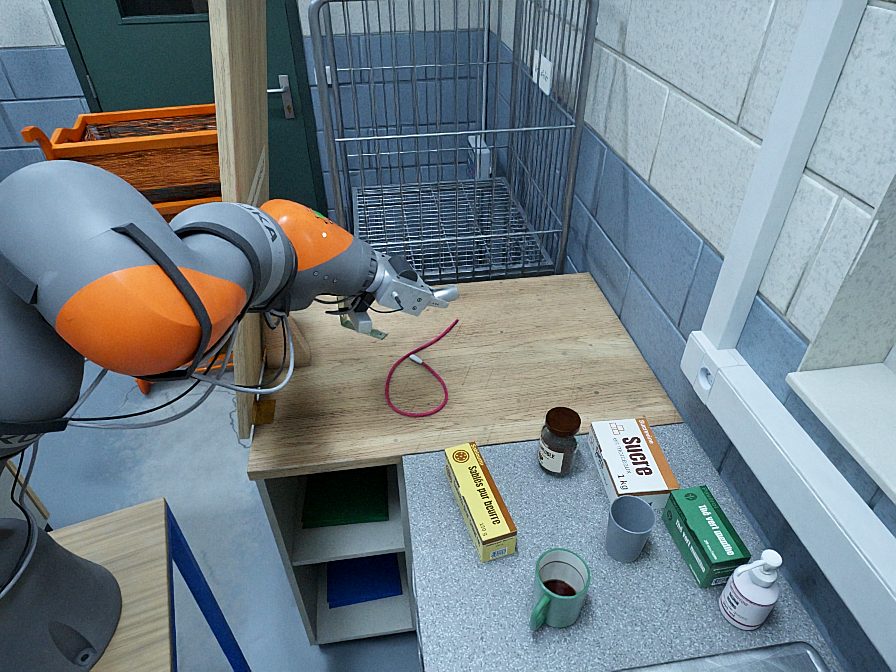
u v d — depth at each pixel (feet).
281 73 8.760
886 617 2.238
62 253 1.590
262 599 6.060
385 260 3.415
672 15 3.687
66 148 6.302
